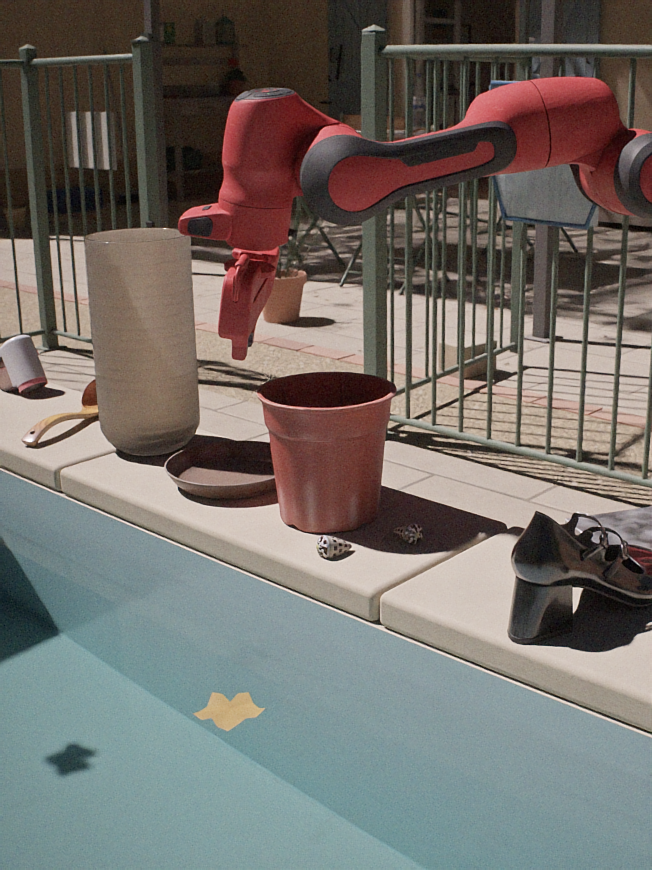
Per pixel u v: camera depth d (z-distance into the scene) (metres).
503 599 1.138
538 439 3.299
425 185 1.247
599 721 1.002
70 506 1.499
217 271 6.011
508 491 2.882
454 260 6.401
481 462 3.100
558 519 2.708
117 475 1.473
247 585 1.286
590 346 4.424
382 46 2.918
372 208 1.230
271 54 10.270
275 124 1.238
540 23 8.338
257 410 3.544
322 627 1.218
